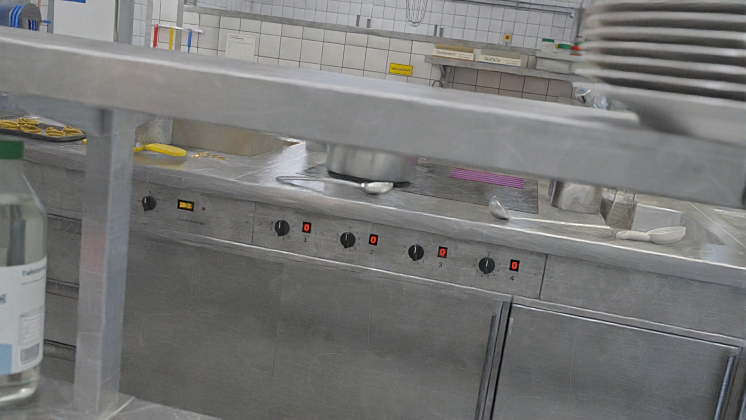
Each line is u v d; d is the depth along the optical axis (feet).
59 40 2.164
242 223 6.463
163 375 7.002
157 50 2.513
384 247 6.213
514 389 6.182
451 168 8.868
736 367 5.833
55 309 7.053
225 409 6.918
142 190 6.622
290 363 6.610
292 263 6.422
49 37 2.326
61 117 2.046
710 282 5.589
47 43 1.809
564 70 13.793
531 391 6.153
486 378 6.226
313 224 6.317
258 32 16.346
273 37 16.288
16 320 2.403
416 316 6.266
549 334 6.032
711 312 5.719
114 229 2.353
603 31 1.501
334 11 31.016
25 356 2.460
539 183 8.616
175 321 6.869
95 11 24.248
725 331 5.721
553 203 7.085
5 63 1.774
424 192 6.929
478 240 5.924
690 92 1.365
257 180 6.424
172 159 6.909
